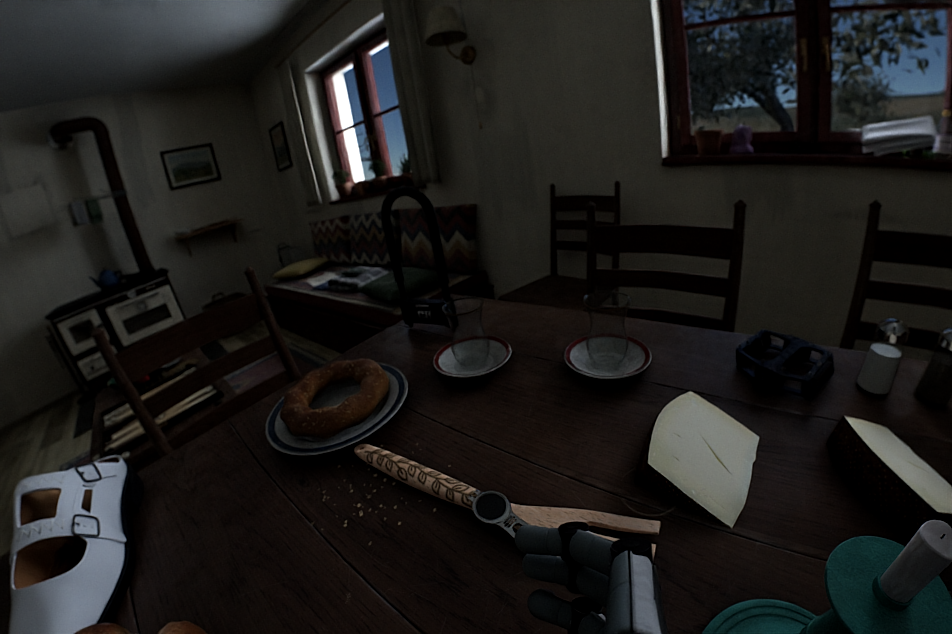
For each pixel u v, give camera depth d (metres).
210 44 2.044
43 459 1.426
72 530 0.189
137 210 2.489
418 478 0.302
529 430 0.360
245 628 0.188
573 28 1.283
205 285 3.091
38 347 1.945
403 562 0.239
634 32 1.160
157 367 0.602
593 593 0.124
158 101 2.430
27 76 1.308
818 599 0.152
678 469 0.252
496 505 0.262
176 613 0.192
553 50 1.374
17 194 1.695
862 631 0.067
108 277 2.067
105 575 0.193
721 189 1.226
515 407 0.398
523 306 0.669
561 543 0.137
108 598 0.185
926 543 0.061
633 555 0.105
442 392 0.447
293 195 3.295
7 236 1.681
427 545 0.251
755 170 1.122
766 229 1.178
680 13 1.159
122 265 2.453
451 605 0.205
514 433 0.359
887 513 0.174
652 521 0.227
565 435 0.344
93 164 2.123
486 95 1.662
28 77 1.323
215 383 1.196
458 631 0.188
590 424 0.353
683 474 0.249
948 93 0.706
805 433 0.274
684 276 0.774
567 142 1.530
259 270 3.531
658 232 0.783
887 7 0.720
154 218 2.620
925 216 0.802
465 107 1.763
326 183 2.840
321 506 0.295
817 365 0.319
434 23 1.385
